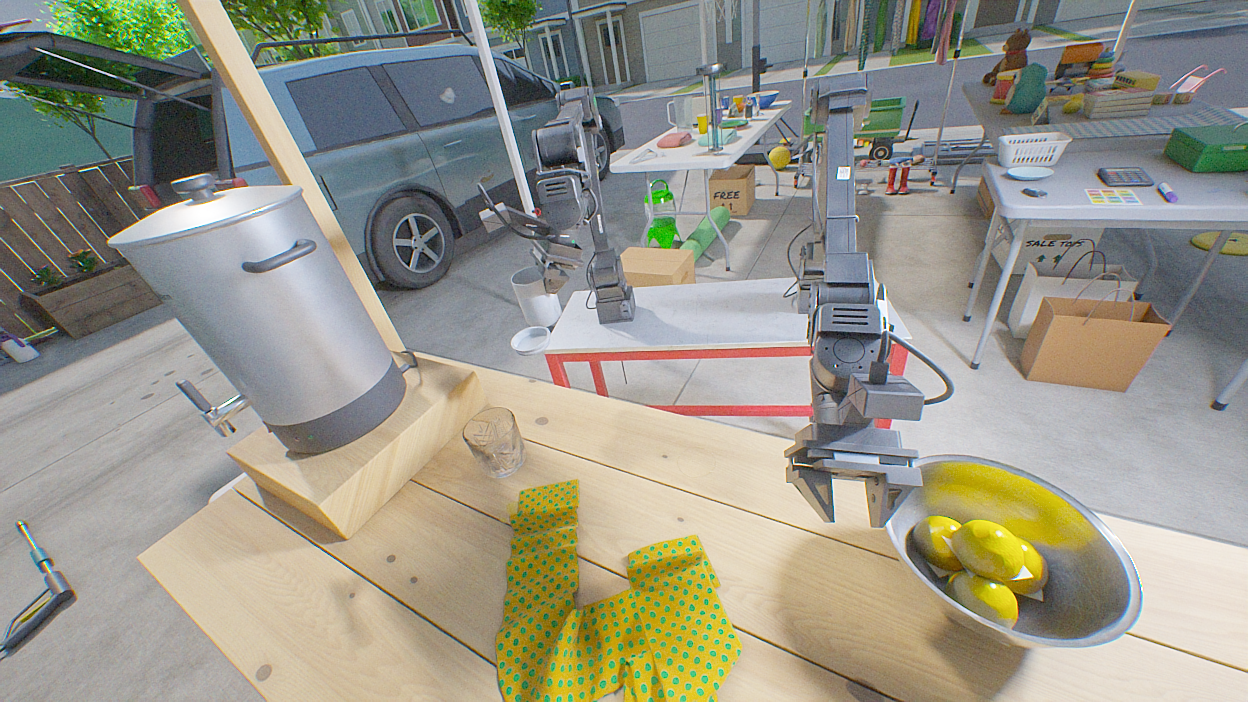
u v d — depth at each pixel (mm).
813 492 422
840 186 579
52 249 4052
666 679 441
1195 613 425
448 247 3570
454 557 610
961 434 1548
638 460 699
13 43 1880
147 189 3071
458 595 564
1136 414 1497
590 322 1234
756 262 2914
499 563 592
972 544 440
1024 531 486
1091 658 411
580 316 1272
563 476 697
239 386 629
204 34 697
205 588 634
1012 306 1958
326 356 643
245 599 609
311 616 573
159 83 2729
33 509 2038
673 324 1155
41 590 1641
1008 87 2315
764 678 441
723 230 3462
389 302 3371
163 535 1771
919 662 431
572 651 478
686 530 587
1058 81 2350
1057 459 1410
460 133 3538
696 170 5101
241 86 739
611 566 563
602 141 5314
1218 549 466
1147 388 1577
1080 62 2507
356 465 673
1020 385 1686
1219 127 1400
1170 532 488
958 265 2470
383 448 696
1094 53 2457
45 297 3659
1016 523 492
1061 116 2001
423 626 539
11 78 2480
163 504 1922
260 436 775
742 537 566
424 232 3446
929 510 527
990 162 1714
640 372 2142
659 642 472
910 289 2351
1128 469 1343
